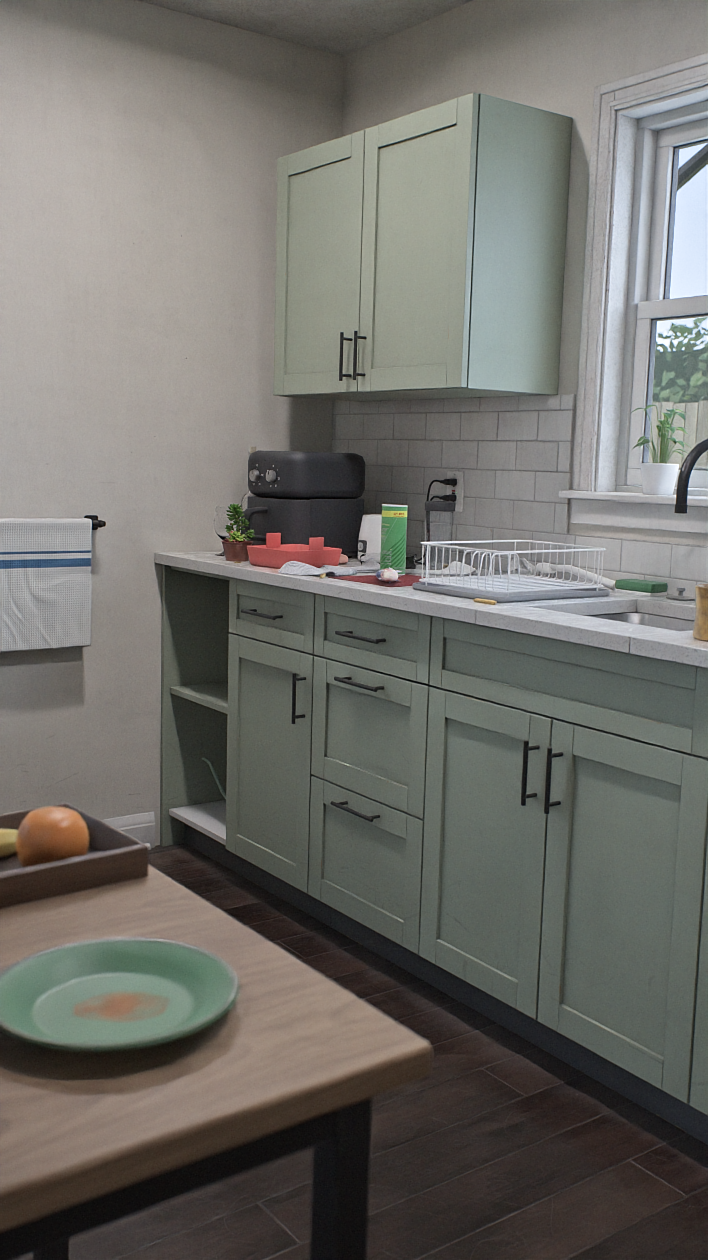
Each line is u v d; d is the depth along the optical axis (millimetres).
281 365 3560
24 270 3276
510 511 3272
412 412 3587
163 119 3455
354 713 2878
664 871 2141
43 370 3342
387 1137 2176
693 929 2087
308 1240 1887
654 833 2154
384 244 3146
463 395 3272
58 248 3324
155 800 3722
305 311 3457
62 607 3380
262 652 3187
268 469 3487
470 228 2879
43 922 1153
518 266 2980
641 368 2989
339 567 3136
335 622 2920
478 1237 1906
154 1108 833
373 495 3765
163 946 1055
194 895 1234
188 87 3488
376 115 3661
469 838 2564
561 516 3120
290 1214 1949
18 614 3311
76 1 3268
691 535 2804
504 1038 2561
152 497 3585
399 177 3081
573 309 3060
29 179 3254
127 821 3666
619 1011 2247
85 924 1151
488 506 3342
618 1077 2350
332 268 3339
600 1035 2280
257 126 3633
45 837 1233
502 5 3204
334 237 3323
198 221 3559
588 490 3037
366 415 3771
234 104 3580
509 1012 2594
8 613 3293
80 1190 769
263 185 3670
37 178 3266
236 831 3358
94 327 3413
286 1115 860
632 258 2982
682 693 2086
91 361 3420
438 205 2966
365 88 3697
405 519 3094
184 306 3567
